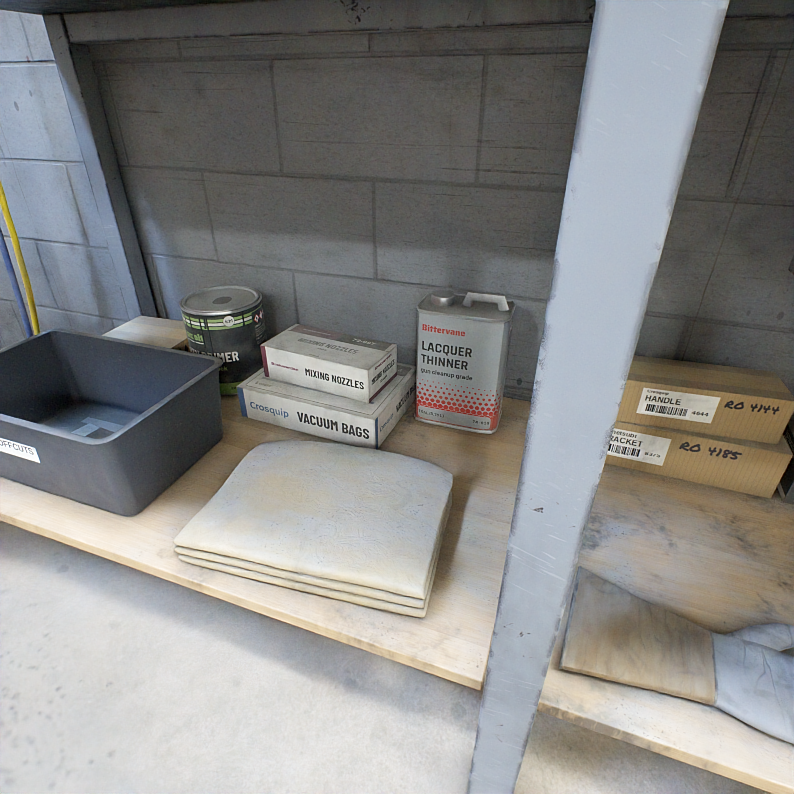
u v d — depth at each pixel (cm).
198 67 99.2
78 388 104.8
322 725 69.7
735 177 78.4
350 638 61.0
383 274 107.1
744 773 48.6
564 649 57.0
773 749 50.2
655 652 56.1
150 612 84.9
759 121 74.2
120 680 75.0
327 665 77.1
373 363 91.7
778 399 75.5
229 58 96.3
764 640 58.3
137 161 114.5
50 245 137.0
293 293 117.3
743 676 54.7
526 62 80.5
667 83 21.3
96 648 79.3
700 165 79.2
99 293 139.4
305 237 109.2
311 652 78.9
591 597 62.5
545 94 81.7
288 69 93.5
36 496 81.7
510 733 49.3
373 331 114.8
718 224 82.1
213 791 63.0
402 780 64.1
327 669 76.5
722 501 80.9
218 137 104.9
